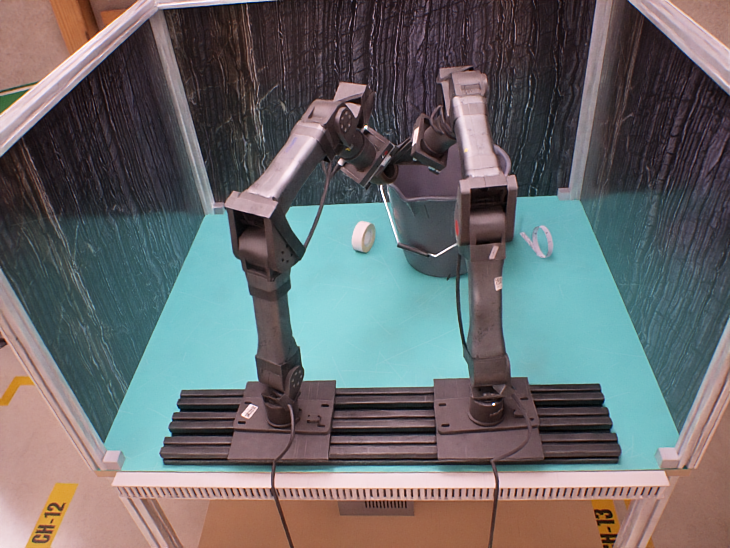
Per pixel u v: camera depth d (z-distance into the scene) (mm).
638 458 1084
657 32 1151
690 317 1056
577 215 1688
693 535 1802
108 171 1263
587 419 1112
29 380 2542
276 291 973
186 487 1123
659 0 1112
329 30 1505
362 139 1104
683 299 1082
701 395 961
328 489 1103
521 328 1365
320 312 1463
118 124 1311
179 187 1650
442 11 1462
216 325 1457
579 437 1083
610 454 1062
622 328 1338
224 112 1661
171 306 1526
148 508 1278
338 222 1758
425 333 1378
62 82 1048
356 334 1394
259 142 1714
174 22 1510
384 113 1639
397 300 1473
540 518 1648
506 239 968
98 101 1228
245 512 1736
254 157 1746
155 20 1487
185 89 1623
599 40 1463
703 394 959
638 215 1290
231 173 1784
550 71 1541
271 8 1478
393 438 1116
